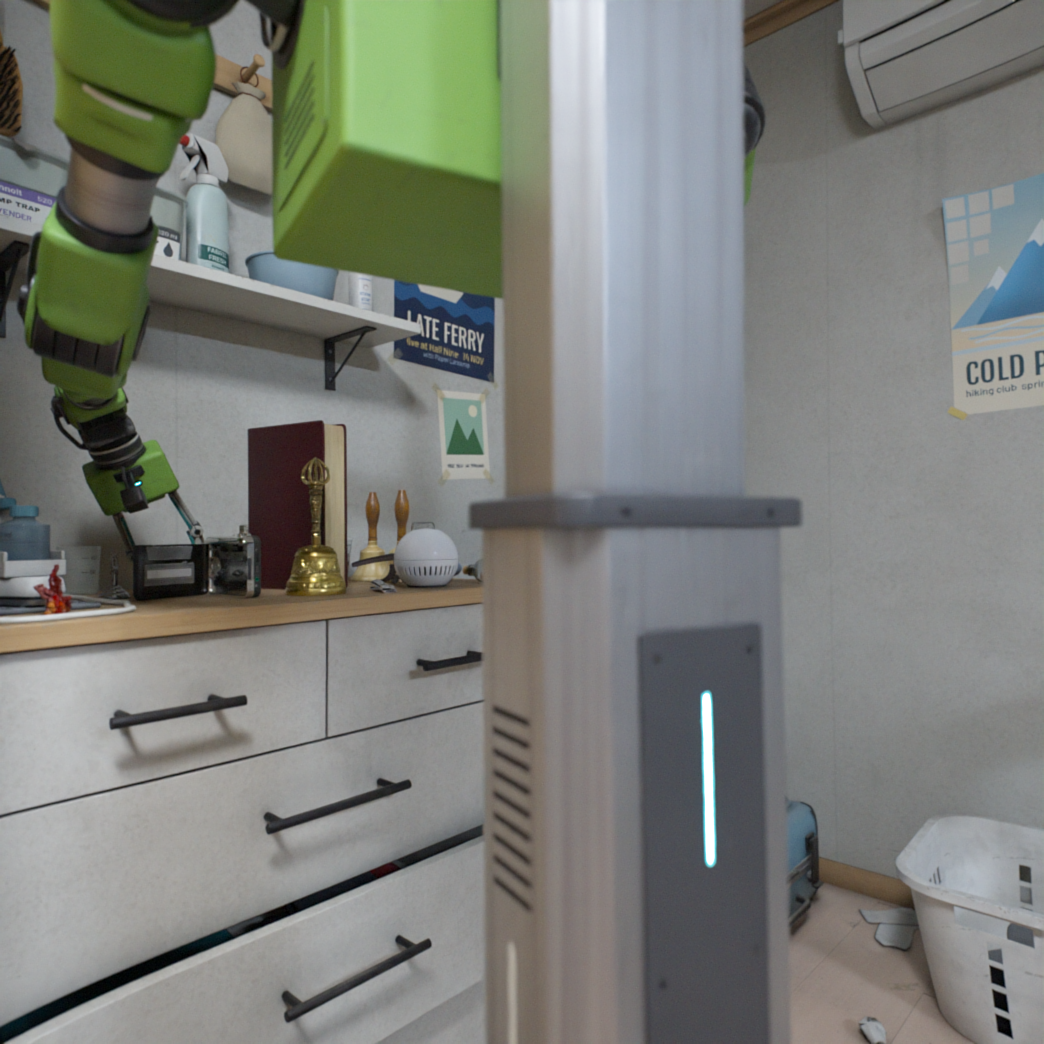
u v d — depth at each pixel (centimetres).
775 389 207.0
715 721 38.0
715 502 38.3
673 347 39.4
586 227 37.5
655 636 36.2
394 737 103.1
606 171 37.4
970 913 165.0
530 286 39.8
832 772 196.3
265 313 130.3
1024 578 168.3
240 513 134.0
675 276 39.5
